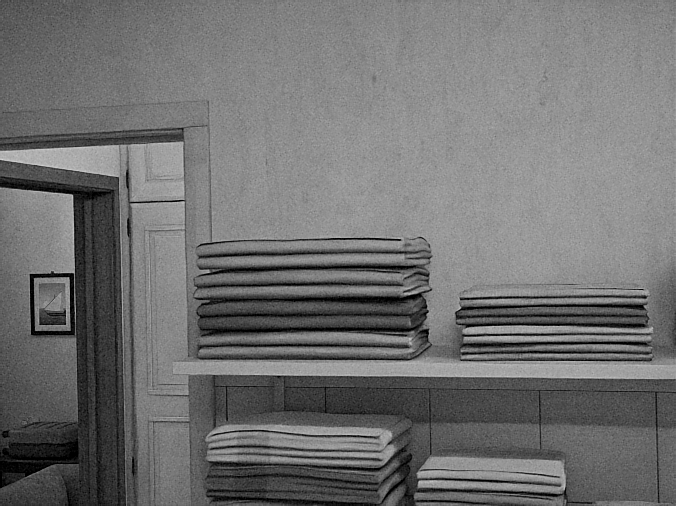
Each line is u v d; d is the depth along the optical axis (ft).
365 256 5.406
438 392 6.238
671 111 5.890
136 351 12.647
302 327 5.522
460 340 6.202
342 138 6.378
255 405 6.534
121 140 6.912
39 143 7.066
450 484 5.391
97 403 12.592
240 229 6.551
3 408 25.519
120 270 12.639
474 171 6.174
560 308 5.187
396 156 6.293
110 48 6.769
